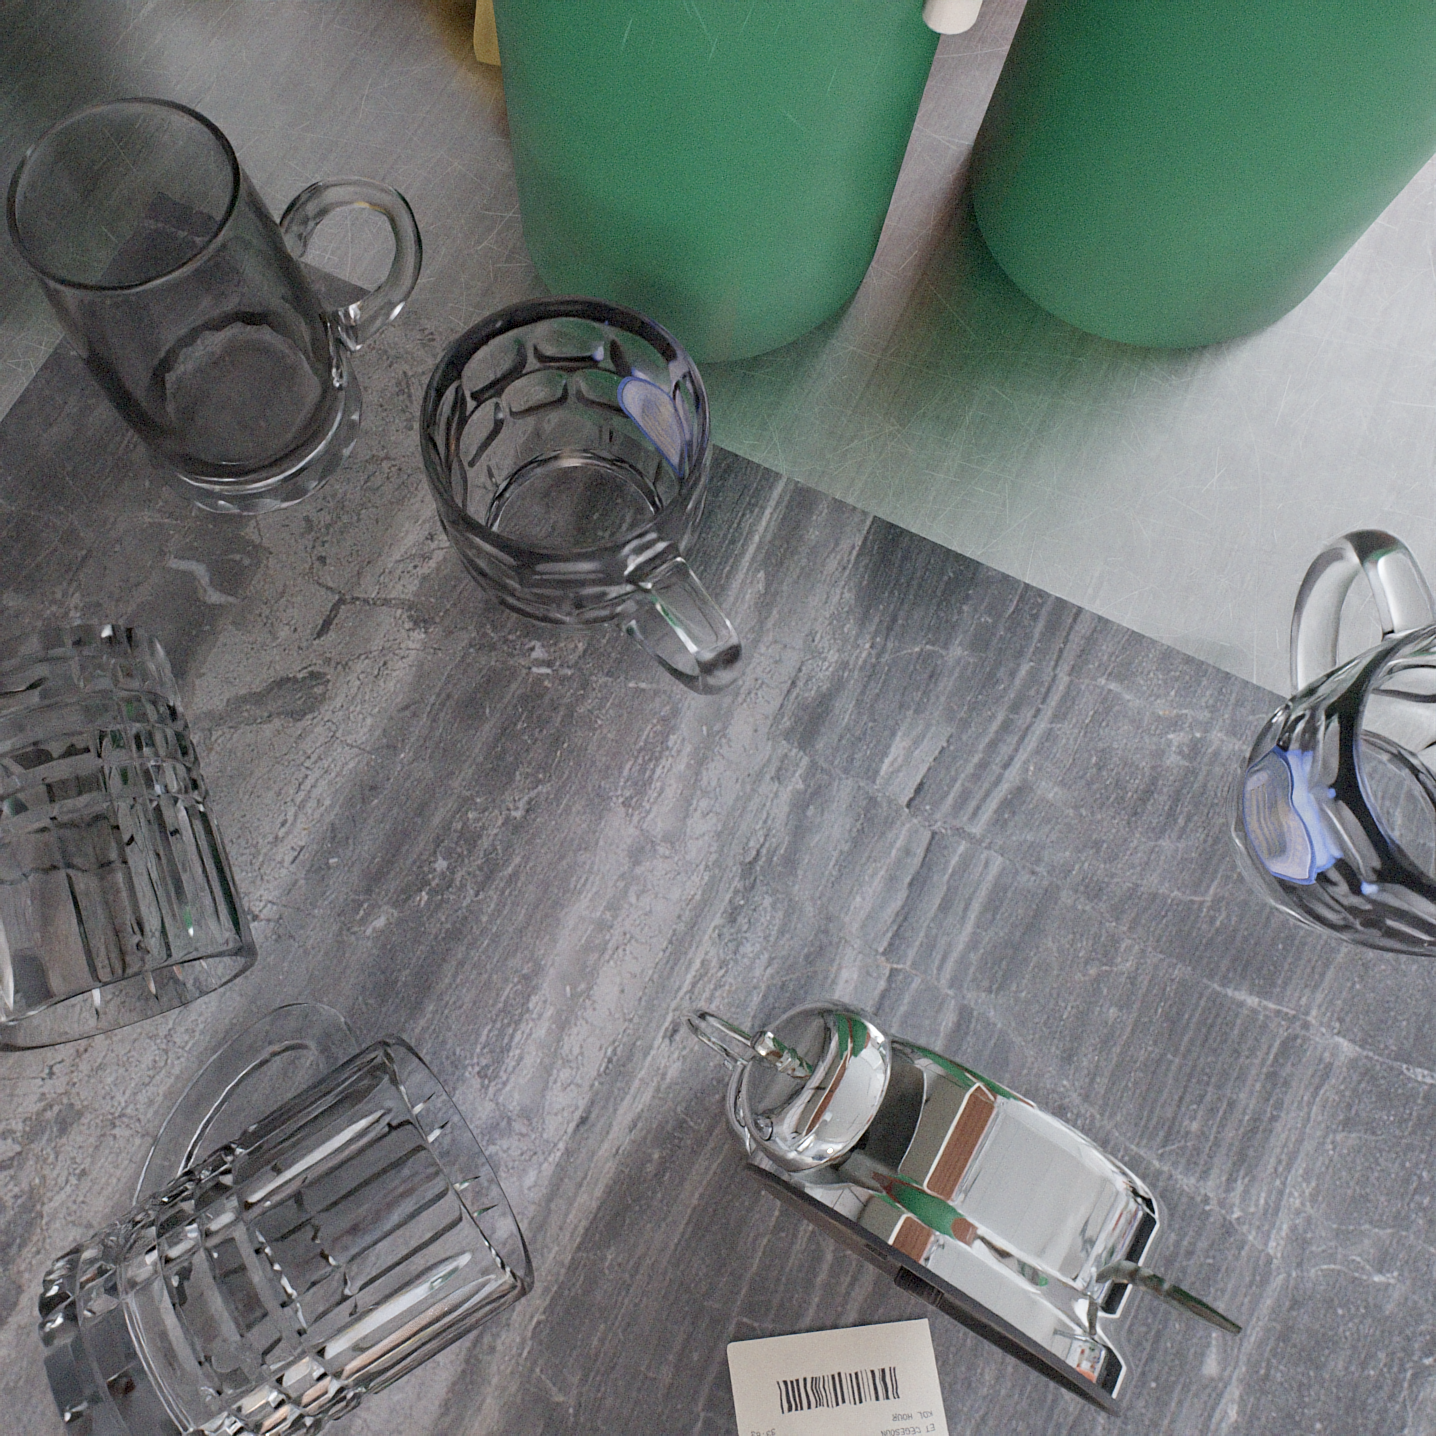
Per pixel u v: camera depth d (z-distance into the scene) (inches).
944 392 22.53
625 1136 18.68
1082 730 20.40
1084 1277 14.20
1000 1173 14.39
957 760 20.32
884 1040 15.06
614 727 20.70
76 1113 19.07
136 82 23.32
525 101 18.74
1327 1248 17.86
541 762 20.56
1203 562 21.31
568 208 20.00
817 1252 18.09
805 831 20.04
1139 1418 17.28
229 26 25.03
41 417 22.98
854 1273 17.98
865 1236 14.18
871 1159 14.89
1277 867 17.55
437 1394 17.68
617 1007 19.28
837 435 22.33
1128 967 19.19
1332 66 16.18
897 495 21.92
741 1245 18.15
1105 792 20.06
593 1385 17.65
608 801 20.31
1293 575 21.18
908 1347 17.64
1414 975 19.00
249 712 21.02
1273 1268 17.81
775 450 22.28
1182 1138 18.39
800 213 19.00
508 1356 17.80
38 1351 18.04
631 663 21.05
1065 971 19.21
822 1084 14.63
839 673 20.86
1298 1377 17.37
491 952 19.61
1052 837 19.86
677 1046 19.06
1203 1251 17.91
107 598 21.78
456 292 23.58
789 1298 17.91
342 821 20.37
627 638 21.19
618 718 20.75
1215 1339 17.55
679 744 20.57
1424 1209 17.98
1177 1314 17.67
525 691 20.96
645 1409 17.53
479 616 21.42
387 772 20.60
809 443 22.30
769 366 22.83
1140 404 22.31
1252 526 21.49
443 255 23.86
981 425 22.29
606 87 16.84
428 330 23.27
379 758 20.68
